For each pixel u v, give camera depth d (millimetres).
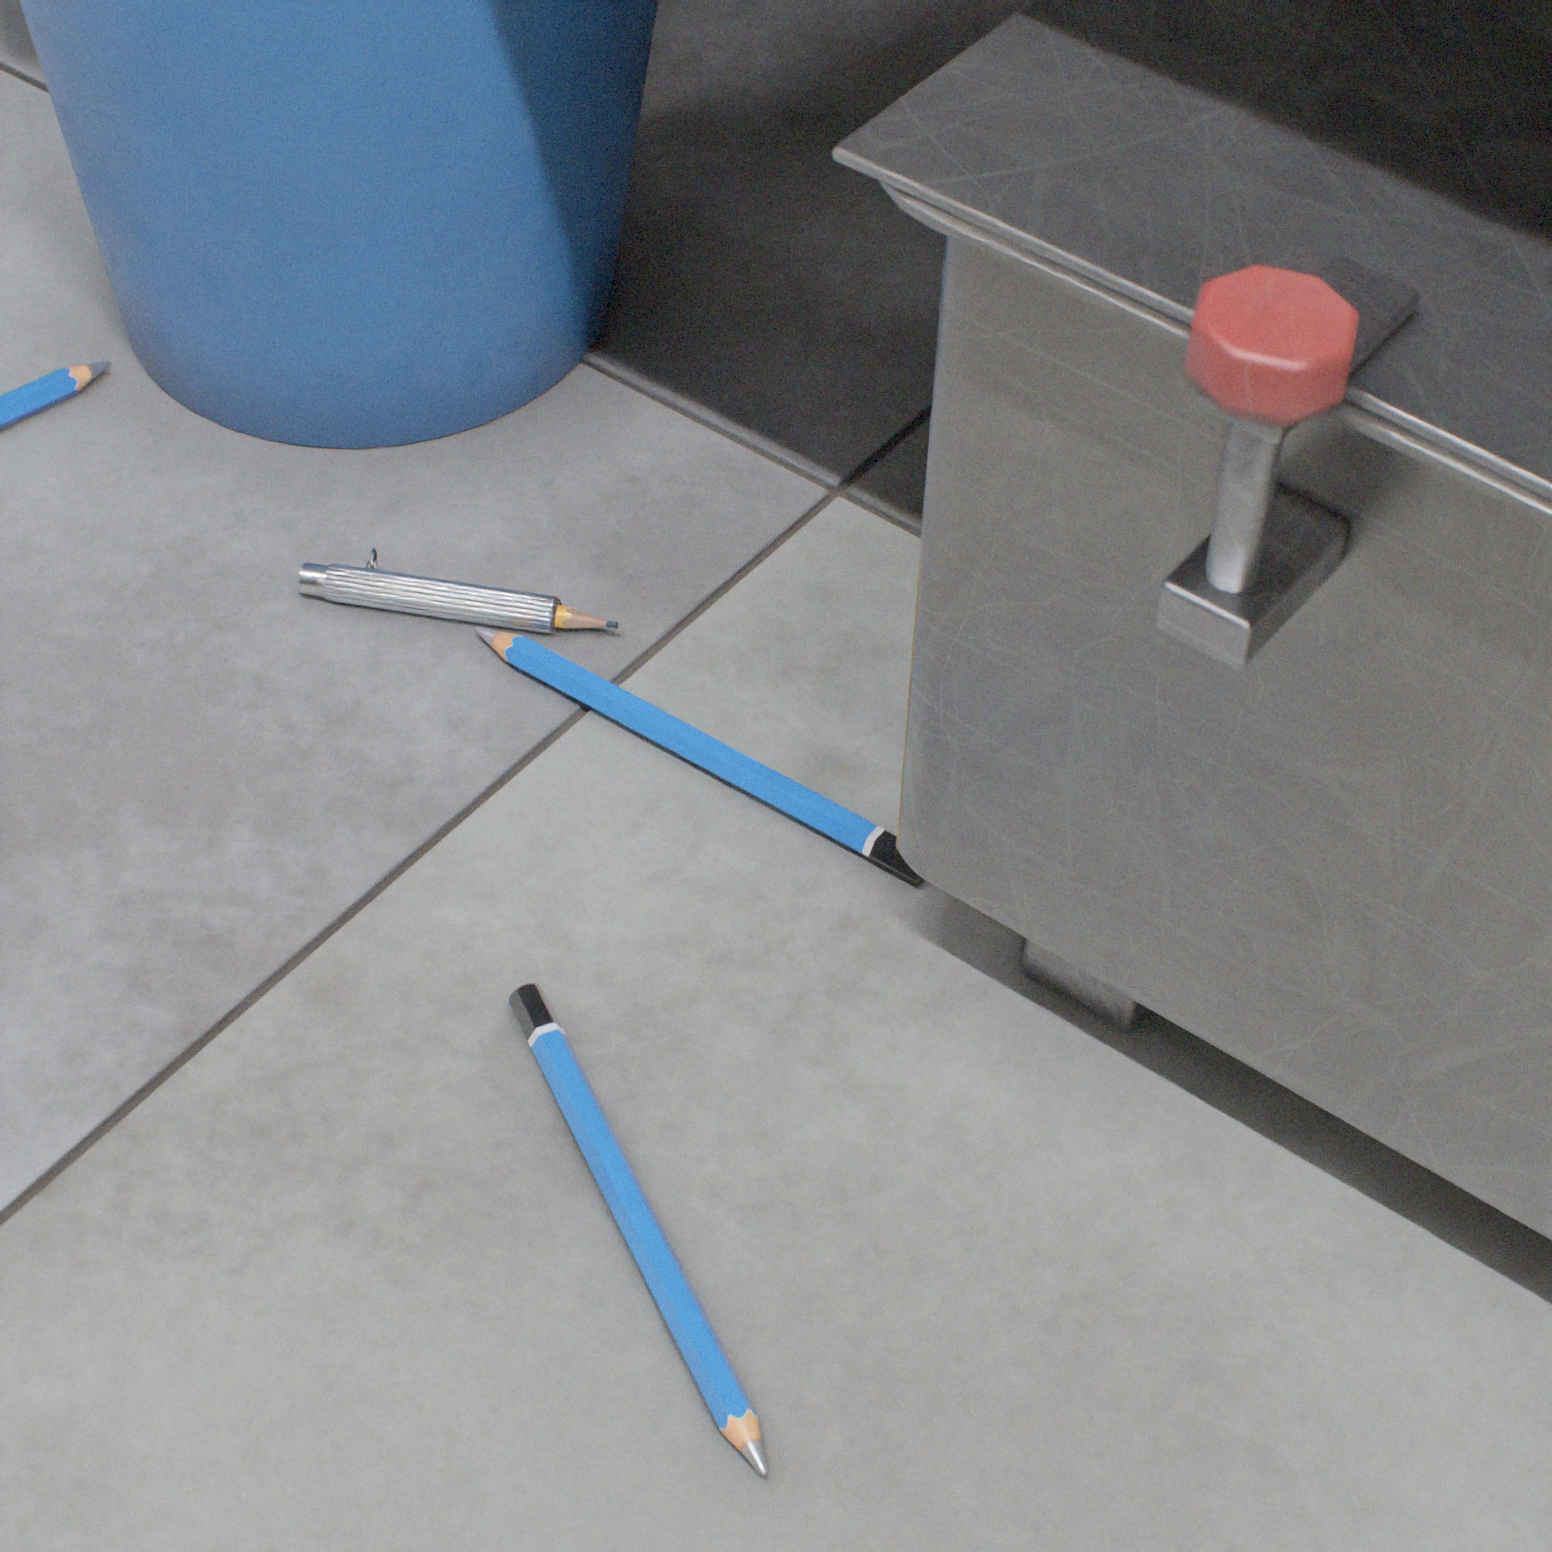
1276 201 701
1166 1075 897
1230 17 753
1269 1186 871
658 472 1071
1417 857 753
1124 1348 833
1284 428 635
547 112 984
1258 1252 855
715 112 1221
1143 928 838
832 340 1124
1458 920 757
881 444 1085
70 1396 813
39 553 1037
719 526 1053
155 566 1034
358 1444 806
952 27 1268
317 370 1043
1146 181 704
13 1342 824
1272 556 690
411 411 1064
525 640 999
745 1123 882
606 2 970
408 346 1038
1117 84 731
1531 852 726
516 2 936
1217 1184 871
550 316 1067
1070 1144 879
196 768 971
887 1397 821
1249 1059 843
